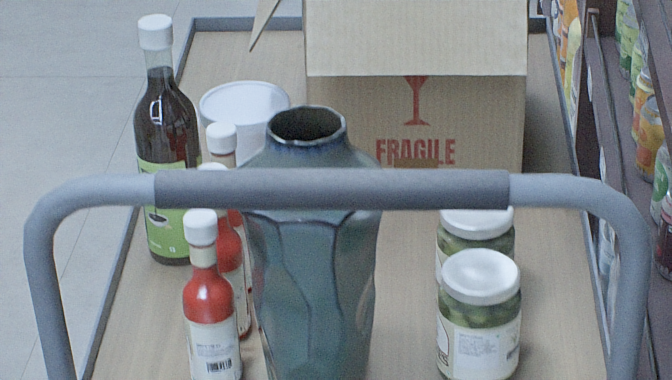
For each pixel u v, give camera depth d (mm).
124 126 3079
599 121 1971
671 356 1531
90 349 1259
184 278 1384
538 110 1657
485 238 1254
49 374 1107
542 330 1306
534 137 1603
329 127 1105
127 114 3124
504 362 1217
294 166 1061
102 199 998
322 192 986
